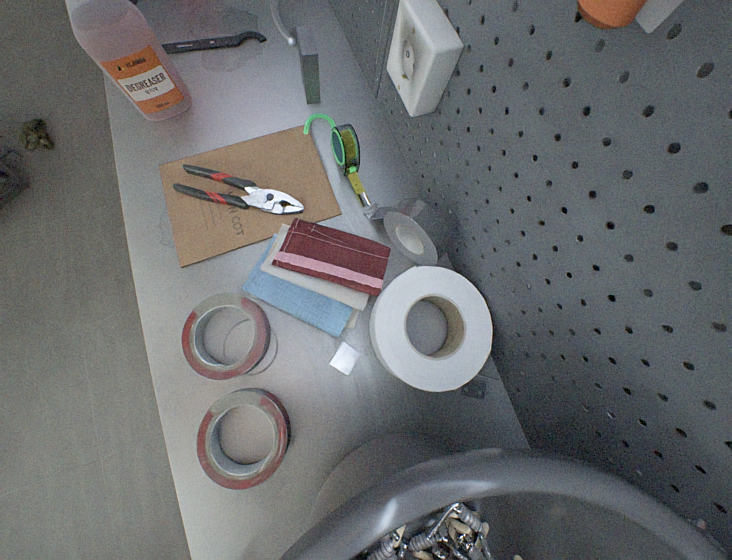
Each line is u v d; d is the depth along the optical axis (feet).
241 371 1.097
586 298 0.712
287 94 1.561
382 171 1.480
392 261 1.357
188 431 1.101
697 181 0.440
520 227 0.861
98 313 4.116
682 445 0.582
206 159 1.400
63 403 3.767
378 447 0.925
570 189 0.663
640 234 0.547
